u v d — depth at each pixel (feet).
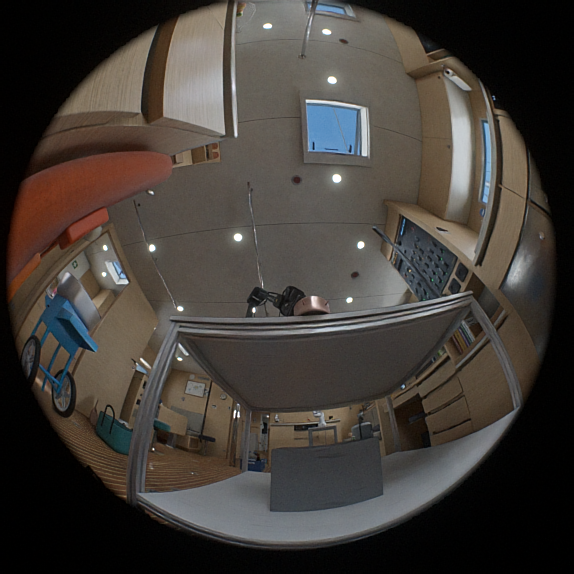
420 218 3.085
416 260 3.447
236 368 2.229
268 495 0.883
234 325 1.623
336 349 1.895
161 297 6.853
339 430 7.055
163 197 4.389
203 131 0.602
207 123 0.556
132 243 5.250
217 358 2.079
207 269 5.948
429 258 2.922
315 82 2.570
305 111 3.069
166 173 0.569
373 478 0.647
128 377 4.316
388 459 1.683
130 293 5.682
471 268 1.626
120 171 0.278
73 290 1.868
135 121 0.229
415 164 3.620
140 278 6.250
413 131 2.988
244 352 1.937
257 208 4.756
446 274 2.412
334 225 5.008
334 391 2.922
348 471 0.810
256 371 2.256
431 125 2.339
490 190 0.879
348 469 0.831
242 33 1.237
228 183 4.316
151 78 0.170
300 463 0.981
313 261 5.732
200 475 2.217
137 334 5.616
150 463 1.538
